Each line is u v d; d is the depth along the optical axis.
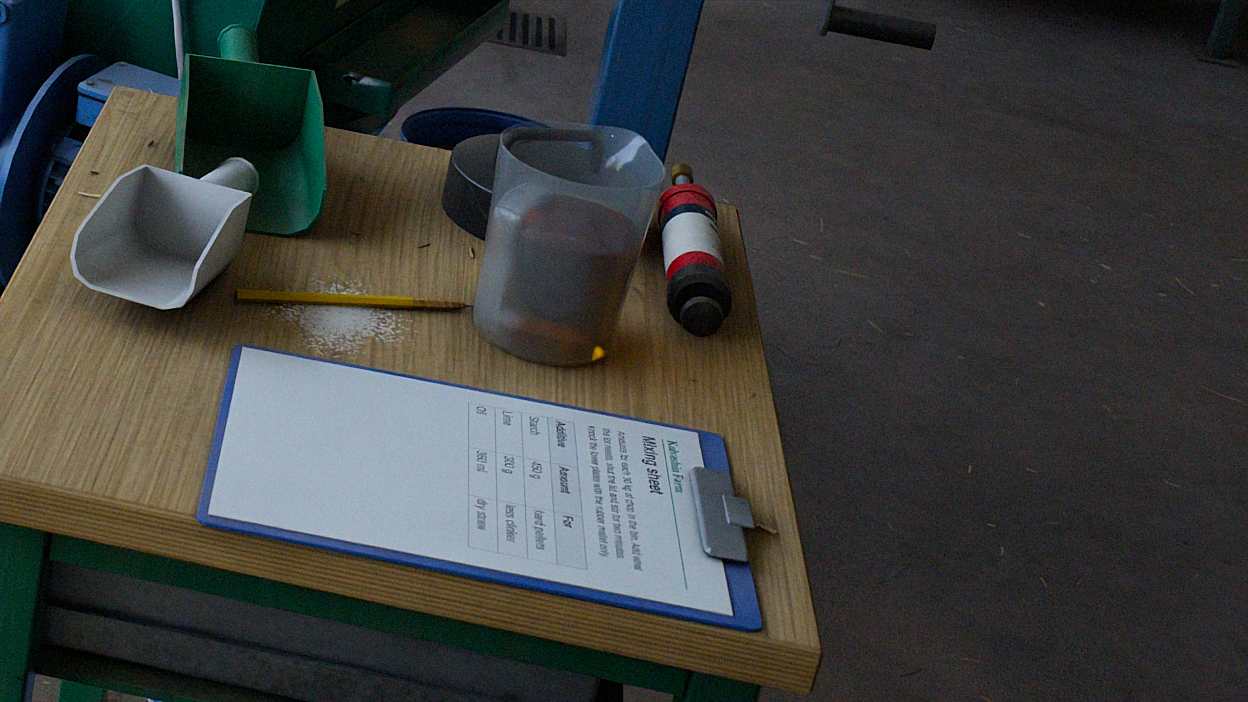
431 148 1.866
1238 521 3.272
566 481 1.377
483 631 1.322
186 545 1.292
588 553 1.304
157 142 1.791
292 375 1.452
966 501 3.207
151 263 1.564
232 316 1.527
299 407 1.414
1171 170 4.658
